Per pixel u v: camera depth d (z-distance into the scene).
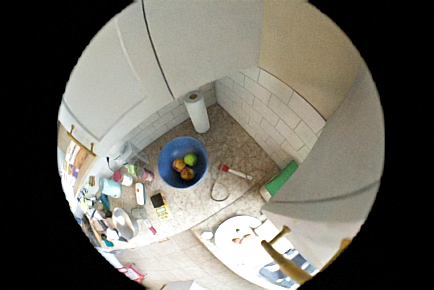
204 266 0.860
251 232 0.470
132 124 0.240
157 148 0.730
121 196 0.557
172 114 0.704
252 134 0.711
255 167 0.649
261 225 0.466
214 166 0.664
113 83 0.134
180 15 0.103
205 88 0.709
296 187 0.117
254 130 0.664
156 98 0.241
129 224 0.457
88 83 0.073
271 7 0.110
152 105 0.248
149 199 0.569
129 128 0.240
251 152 0.692
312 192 0.072
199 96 0.538
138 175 0.534
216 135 0.755
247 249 0.407
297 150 0.429
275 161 0.638
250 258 0.382
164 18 0.092
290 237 0.097
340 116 0.125
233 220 0.501
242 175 0.623
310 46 0.142
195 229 0.496
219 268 0.840
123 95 0.174
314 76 0.201
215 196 0.586
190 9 0.098
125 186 0.597
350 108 0.084
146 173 0.558
